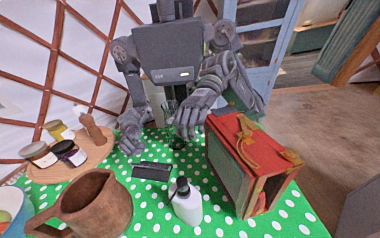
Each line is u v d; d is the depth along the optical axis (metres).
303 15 3.395
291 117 1.805
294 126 1.680
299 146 1.459
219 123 0.369
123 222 0.360
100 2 1.253
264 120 1.822
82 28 1.256
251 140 0.309
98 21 1.293
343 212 0.993
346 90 2.096
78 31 1.250
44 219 0.292
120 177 0.537
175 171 0.526
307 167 1.283
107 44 1.347
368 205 0.817
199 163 0.540
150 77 0.656
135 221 0.417
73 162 0.527
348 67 2.045
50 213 0.295
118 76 1.561
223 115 0.394
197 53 0.569
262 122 1.798
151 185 0.495
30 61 1.155
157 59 0.598
